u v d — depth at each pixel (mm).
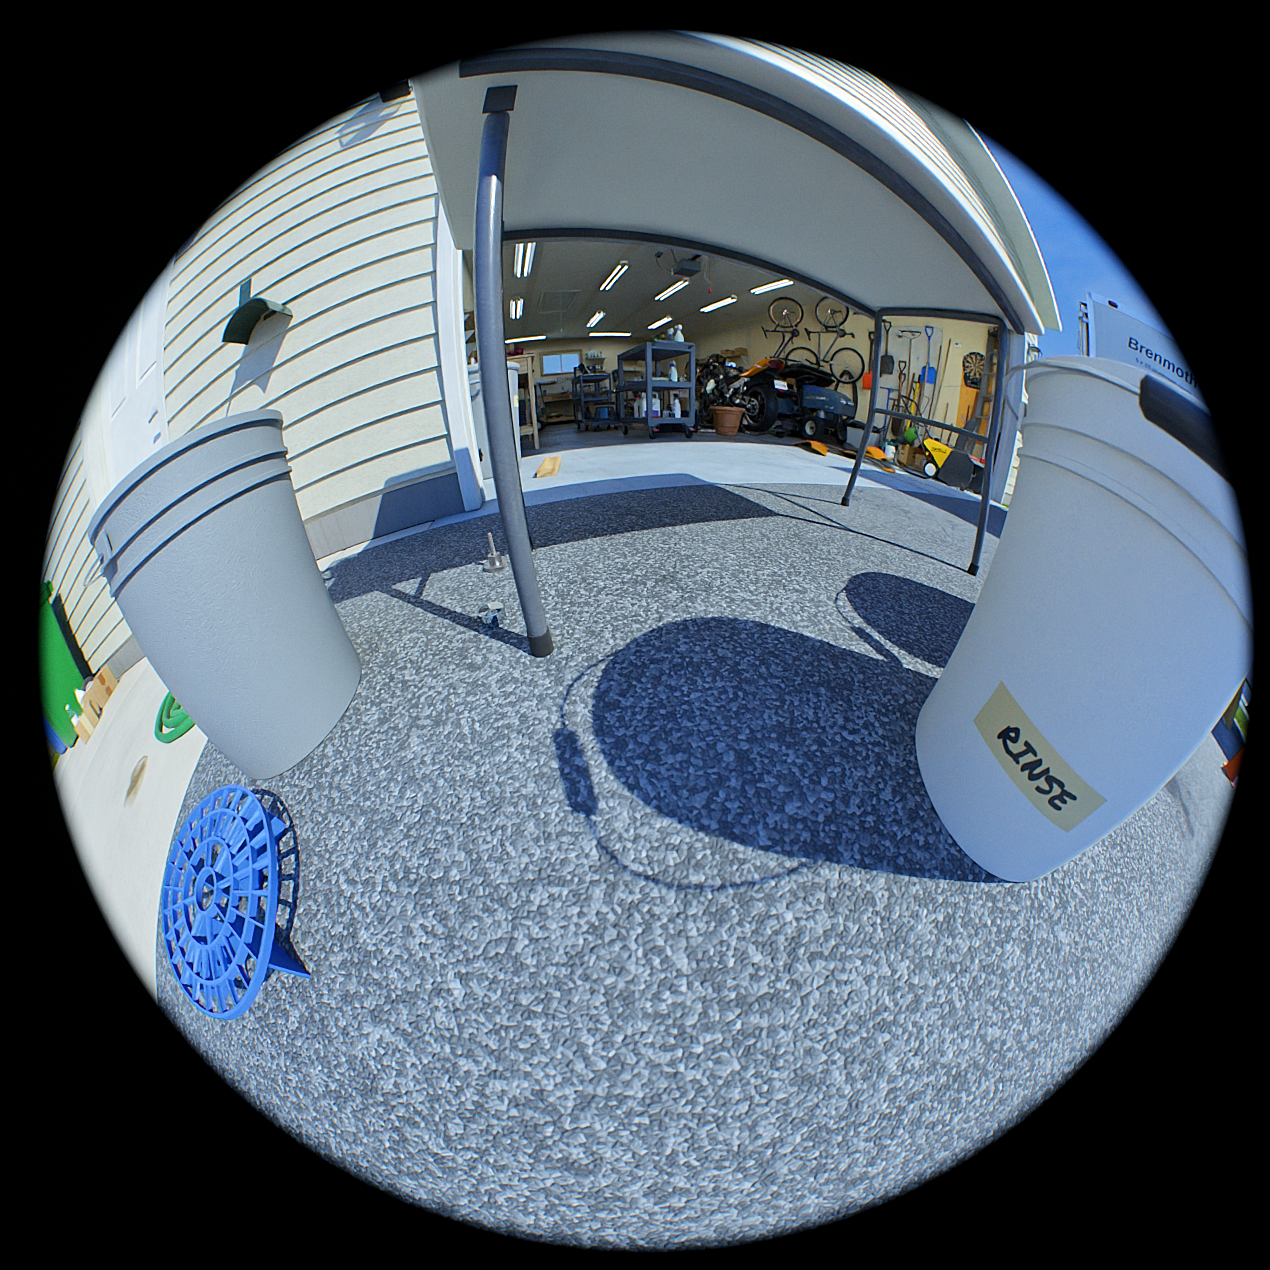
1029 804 122
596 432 3814
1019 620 144
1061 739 102
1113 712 64
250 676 188
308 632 265
